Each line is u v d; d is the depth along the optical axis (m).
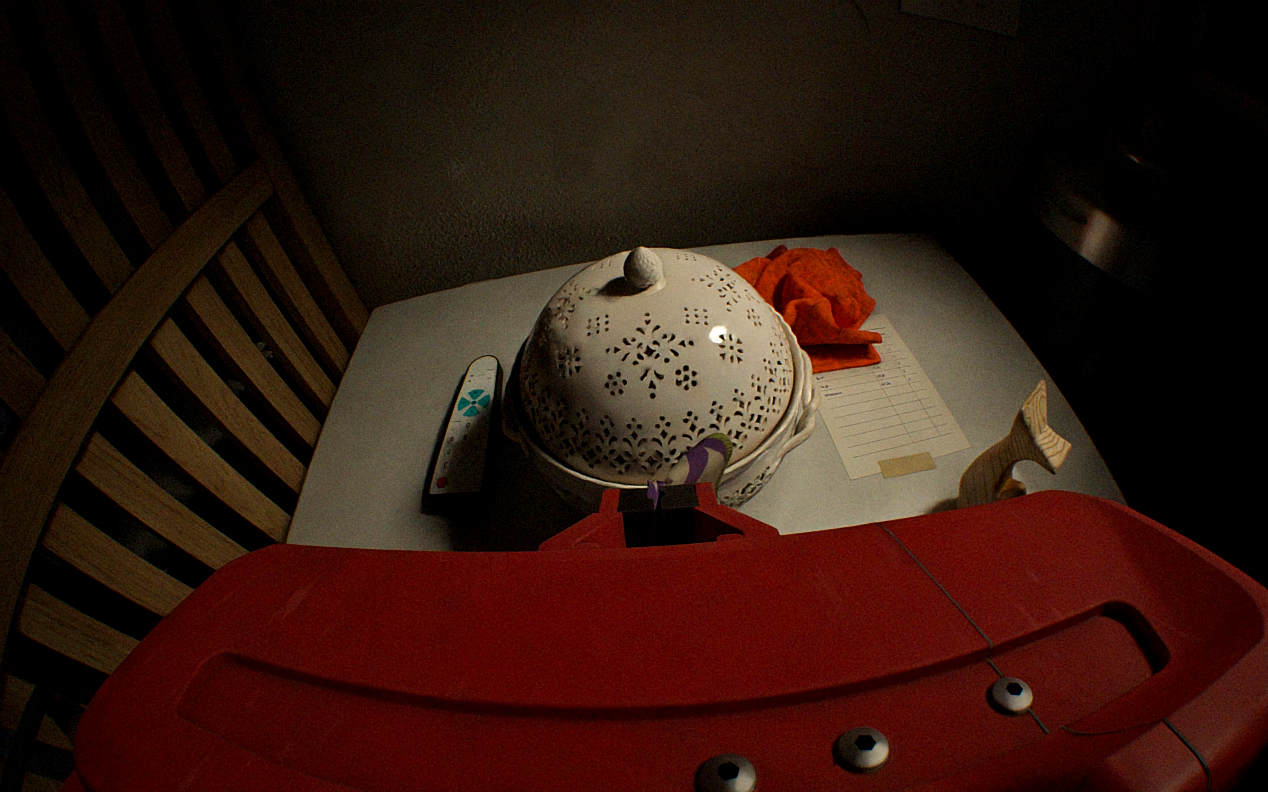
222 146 0.417
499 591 0.070
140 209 0.299
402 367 0.570
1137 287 0.421
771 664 0.051
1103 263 0.451
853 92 0.557
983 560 0.061
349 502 0.443
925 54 0.500
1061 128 0.553
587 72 0.535
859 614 0.056
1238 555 0.702
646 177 0.667
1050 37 0.425
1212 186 0.545
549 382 0.286
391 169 0.596
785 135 0.618
